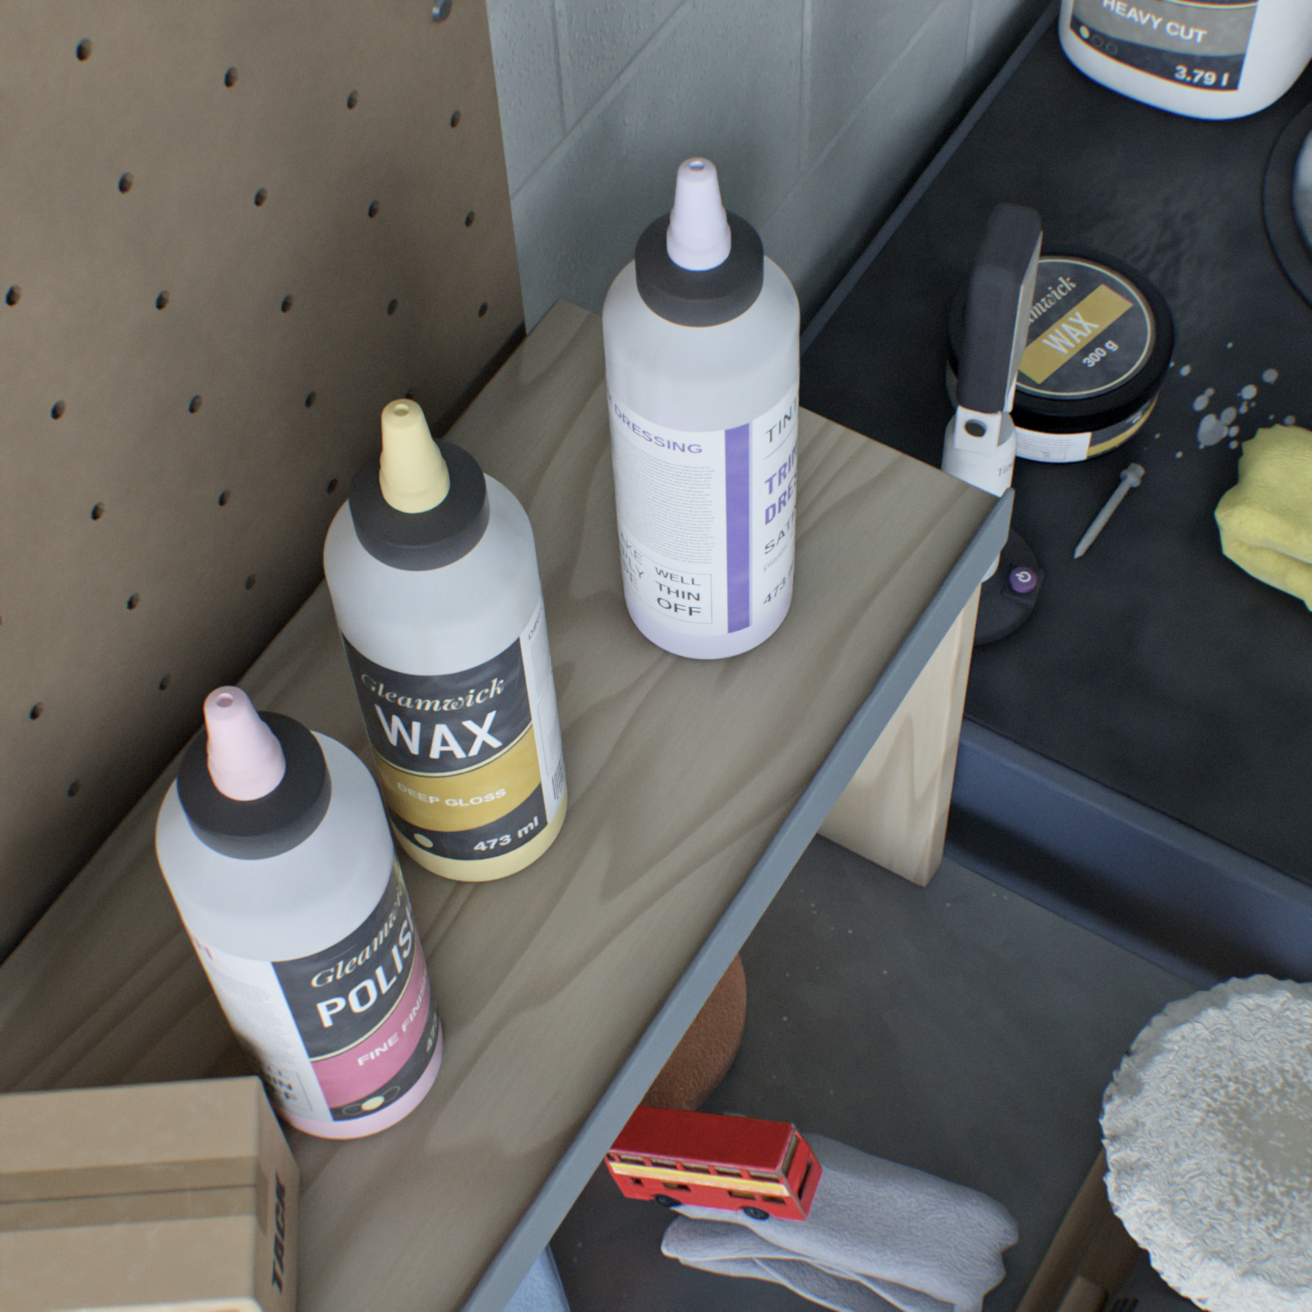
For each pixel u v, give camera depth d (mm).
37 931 806
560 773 794
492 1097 767
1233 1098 919
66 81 636
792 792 826
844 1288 1017
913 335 1266
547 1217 750
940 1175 1059
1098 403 1176
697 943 795
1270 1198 897
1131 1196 906
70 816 810
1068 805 1129
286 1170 731
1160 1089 925
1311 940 1100
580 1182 768
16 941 815
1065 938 1122
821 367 1256
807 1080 1086
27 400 684
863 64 1244
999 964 1115
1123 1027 1096
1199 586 1170
